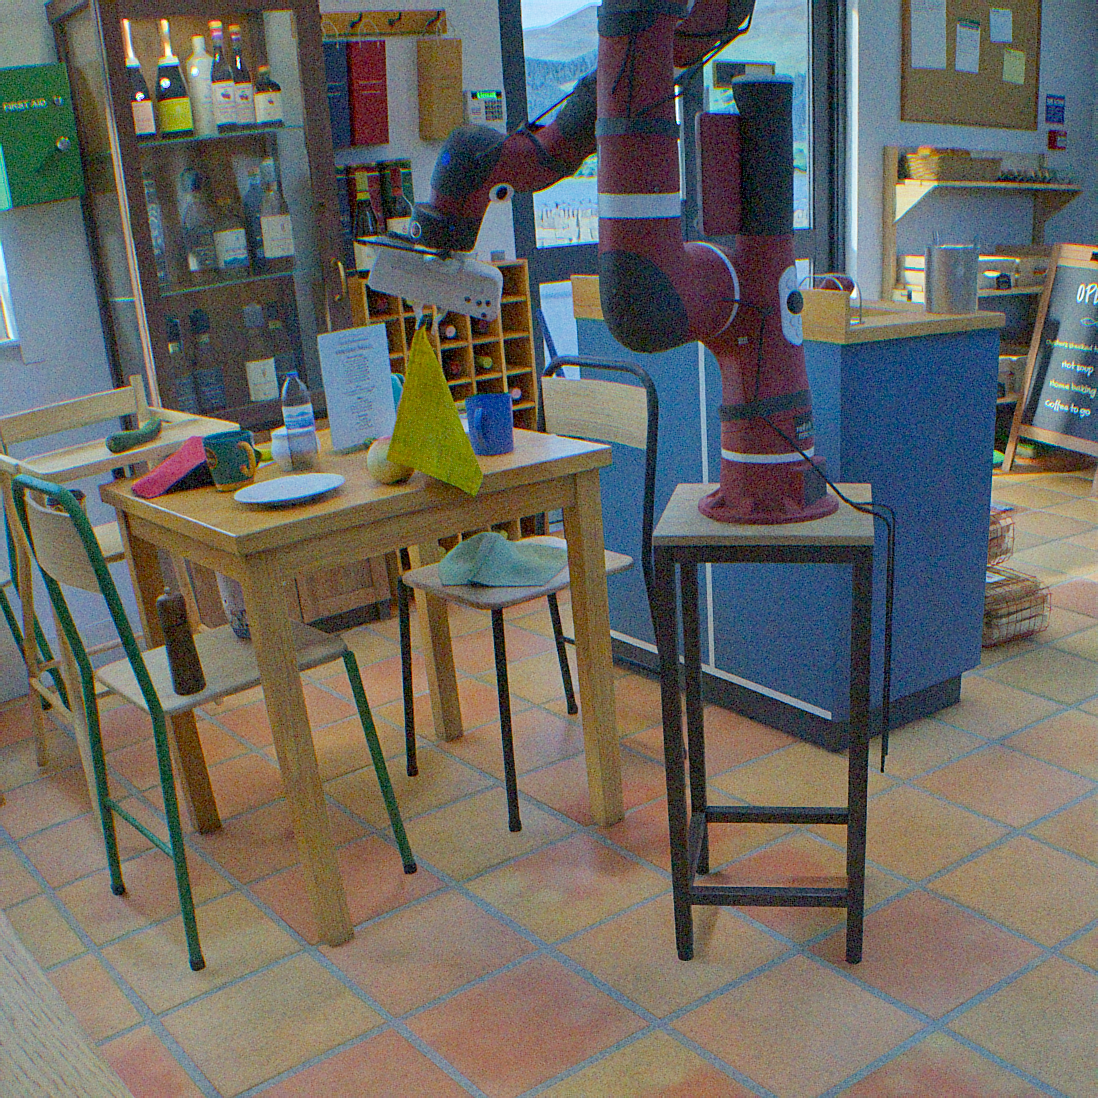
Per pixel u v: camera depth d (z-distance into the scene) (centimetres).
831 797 264.0
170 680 207.2
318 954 220.1
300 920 229.2
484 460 208.1
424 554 265.9
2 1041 56.1
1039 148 507.7
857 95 432.6
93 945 224.6
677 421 271.0
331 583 348.8
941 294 248.4
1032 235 529.4
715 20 140.3
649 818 257.8
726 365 171.6
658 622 181.0
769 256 160.5
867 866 240.6
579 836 252.2
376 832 256.6
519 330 362.7
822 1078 189.9
